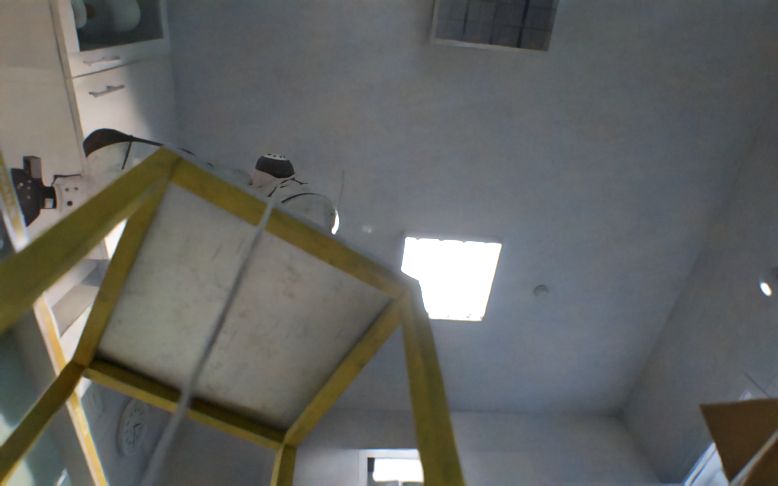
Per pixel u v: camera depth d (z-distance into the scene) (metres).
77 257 0.332
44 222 1.242
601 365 3.321
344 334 0.654
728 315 2.616
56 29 1.014
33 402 0.667
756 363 2.407
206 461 2.910
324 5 2.134
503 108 2.397
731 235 2.634
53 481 0.725
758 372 2.390
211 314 0.630
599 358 3.286
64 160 1.160
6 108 1.091
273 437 0.728
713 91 2.383
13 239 0.555
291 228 0.542
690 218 2.752
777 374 2.274
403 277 0.611
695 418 2.803
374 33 2.201
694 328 2.874
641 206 2.701
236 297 0.617
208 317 0.632
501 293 2.971
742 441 0.492
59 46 1.031
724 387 2.604
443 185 2.596
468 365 3.267
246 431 0.710
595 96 2.379
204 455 2.947
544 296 2.937
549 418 3.505
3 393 0.603
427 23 2.187
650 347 3.255
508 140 2.481
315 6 2.135
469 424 3.389
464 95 2.358
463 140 2.474
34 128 1.117
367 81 2.309
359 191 2.596
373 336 0.625
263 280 0.606
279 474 0.680
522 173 2.576
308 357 0.673
